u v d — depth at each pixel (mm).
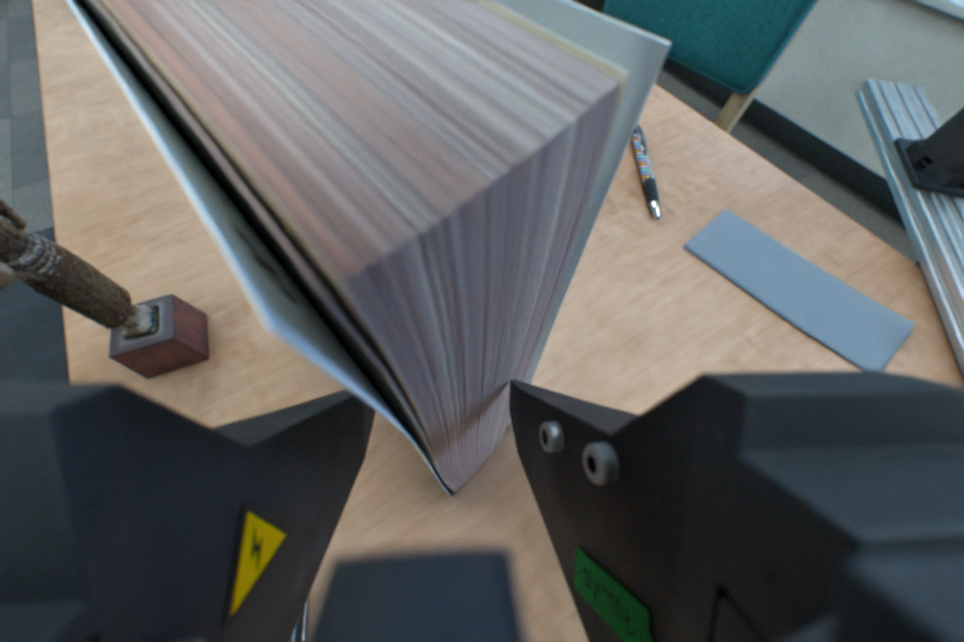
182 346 247
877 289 312
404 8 50
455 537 217
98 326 277
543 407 81
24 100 1619
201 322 274
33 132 1517
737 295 305
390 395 89
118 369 261
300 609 66
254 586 53
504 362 88
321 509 73
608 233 335
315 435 70
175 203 339
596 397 260
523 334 85
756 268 317
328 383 260
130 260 307
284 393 256
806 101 1449
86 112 401
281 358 268
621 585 55
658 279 311
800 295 305
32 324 565
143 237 319
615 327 288
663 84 1806
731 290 308
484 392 92
